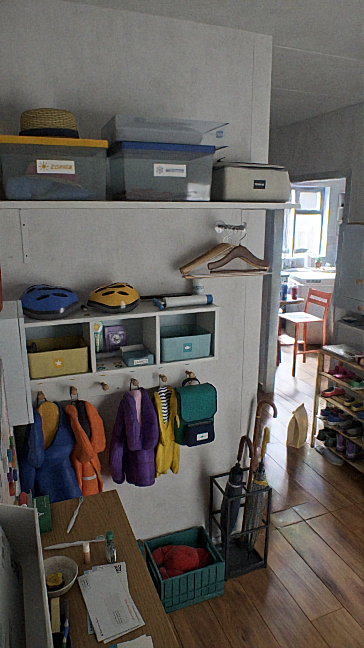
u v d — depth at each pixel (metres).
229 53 1.799
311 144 3.491
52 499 1.807
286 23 1.725
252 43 1.824
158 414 1.868
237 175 1.667
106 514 1.499
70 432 1.781
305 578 2.215
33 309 1.591
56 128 1.417
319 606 2.050
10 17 1.489
